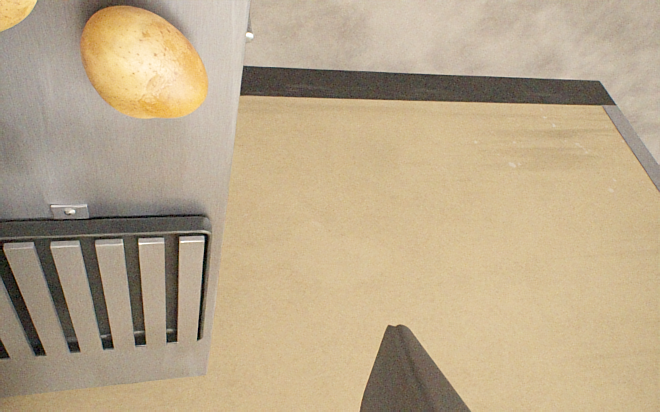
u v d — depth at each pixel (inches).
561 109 63.44
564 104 64.02
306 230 46.16
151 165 20.26
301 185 48.96
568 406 41.51
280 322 40.75
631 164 60.02
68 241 21.30
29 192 20.23
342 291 43.38
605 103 65.71
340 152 52.36
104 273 23.03
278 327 40.49
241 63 17.46
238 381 37.58
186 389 36.59
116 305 25.20
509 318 45.07
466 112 59.73
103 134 18.70
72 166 19.60
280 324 40.66
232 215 45.55
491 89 62.94
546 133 60.31
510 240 50.10
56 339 26.62
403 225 48.61
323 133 53.41
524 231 51.10
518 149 57.81
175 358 33.60
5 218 21.09
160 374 35.03
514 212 52.28
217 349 38.60
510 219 51.64
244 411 36.51
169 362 33.89
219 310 40.35
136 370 33.90
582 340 45.26
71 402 34.77
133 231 21.85
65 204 21.05
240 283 41.99
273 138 51.67
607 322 46.84
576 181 56.64
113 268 22.86
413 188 51.50
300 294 42.47
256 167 49.15
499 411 40.15
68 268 22.29
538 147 58.64
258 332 39.95
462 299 45.24
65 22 15.32
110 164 19.85
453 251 48.01
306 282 43.20
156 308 26.08
